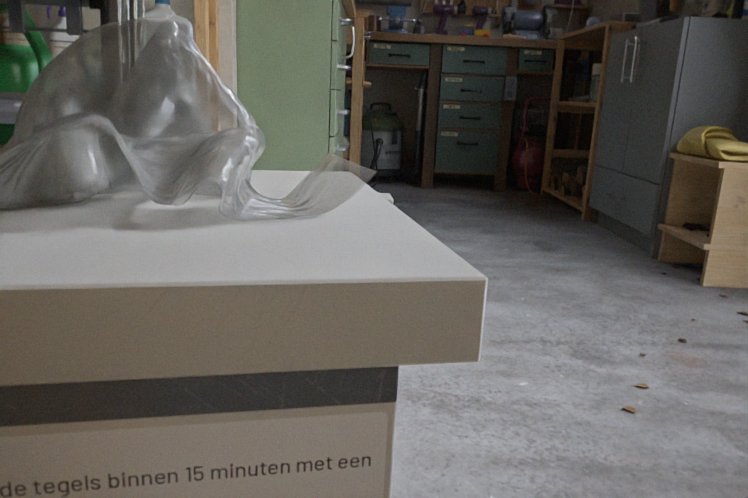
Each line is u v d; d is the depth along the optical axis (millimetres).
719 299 1850
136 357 227
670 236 2246
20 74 1458
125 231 297
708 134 1987
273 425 250
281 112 2038
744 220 1924
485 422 1082
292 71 2006
